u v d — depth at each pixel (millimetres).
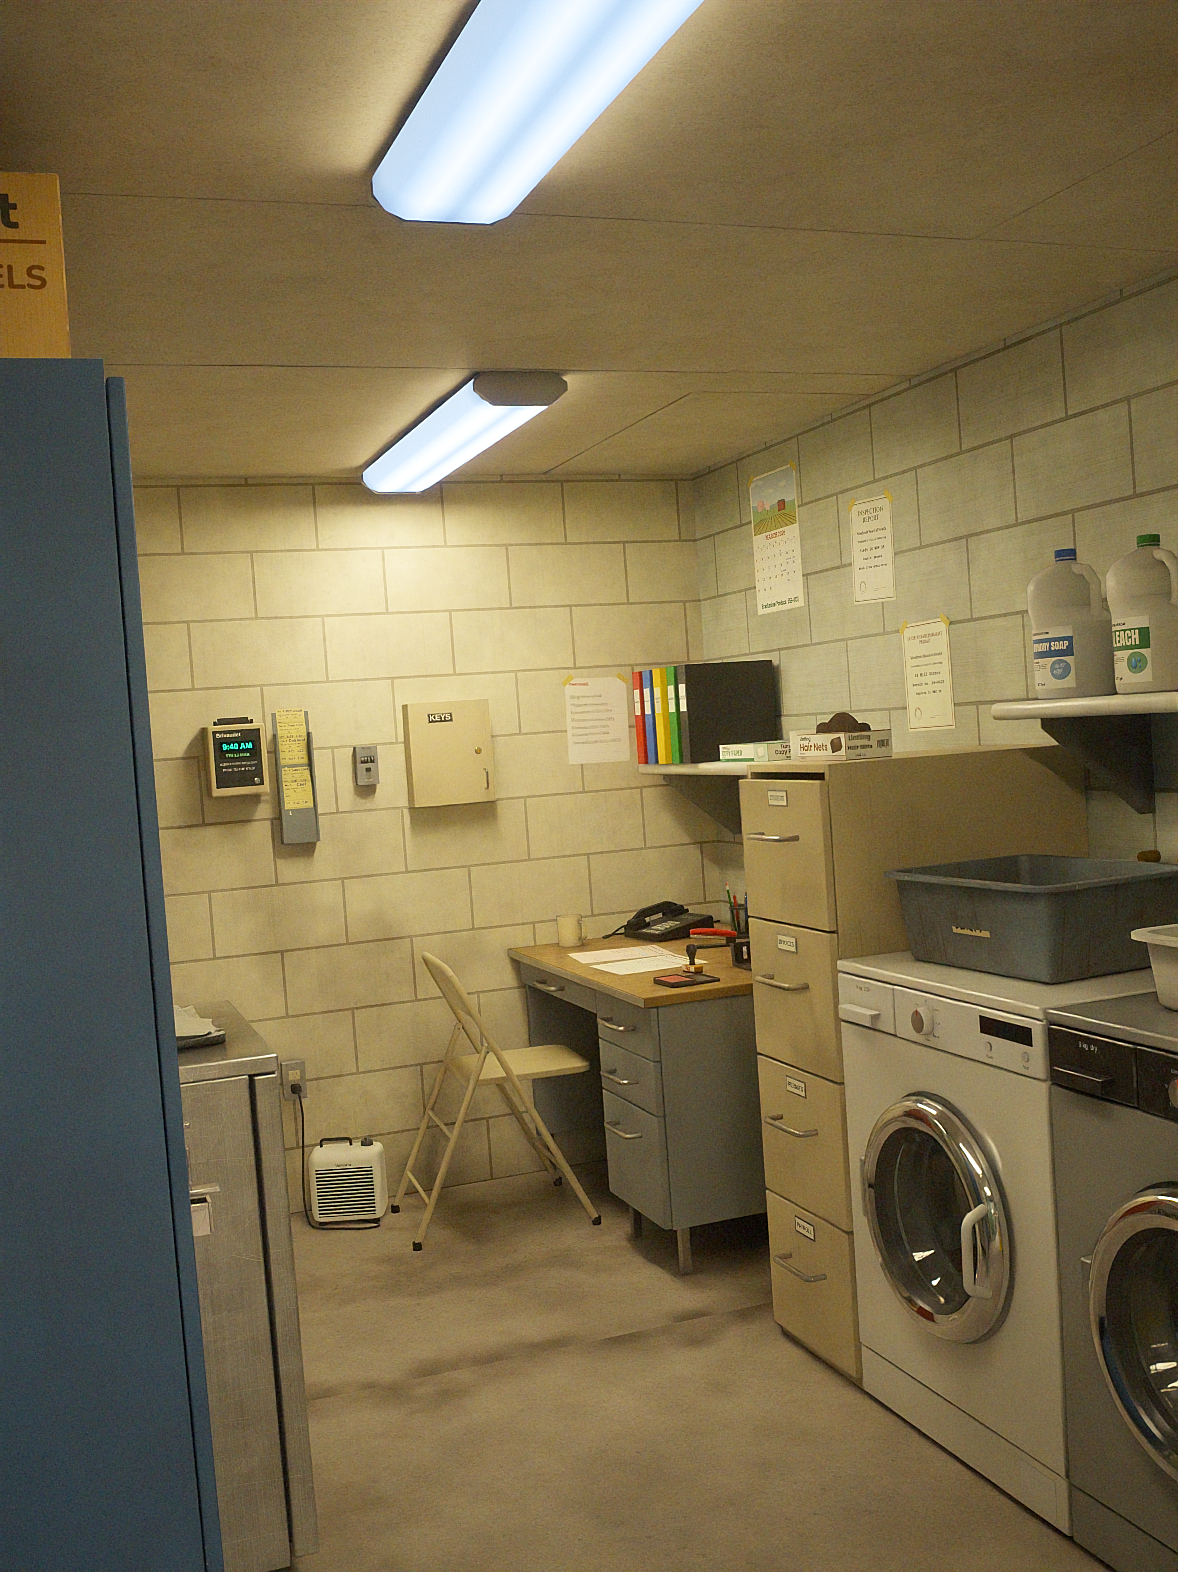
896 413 3989
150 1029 1553
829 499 4346
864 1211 3068
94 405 1528
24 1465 1512
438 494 4880
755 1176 4030
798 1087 3348
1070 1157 2481
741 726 4664
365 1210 4585
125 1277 1546
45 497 1513
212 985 4647
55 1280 1522
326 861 4766
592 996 4317
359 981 4805
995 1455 2748
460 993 4316
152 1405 1556
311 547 4740
